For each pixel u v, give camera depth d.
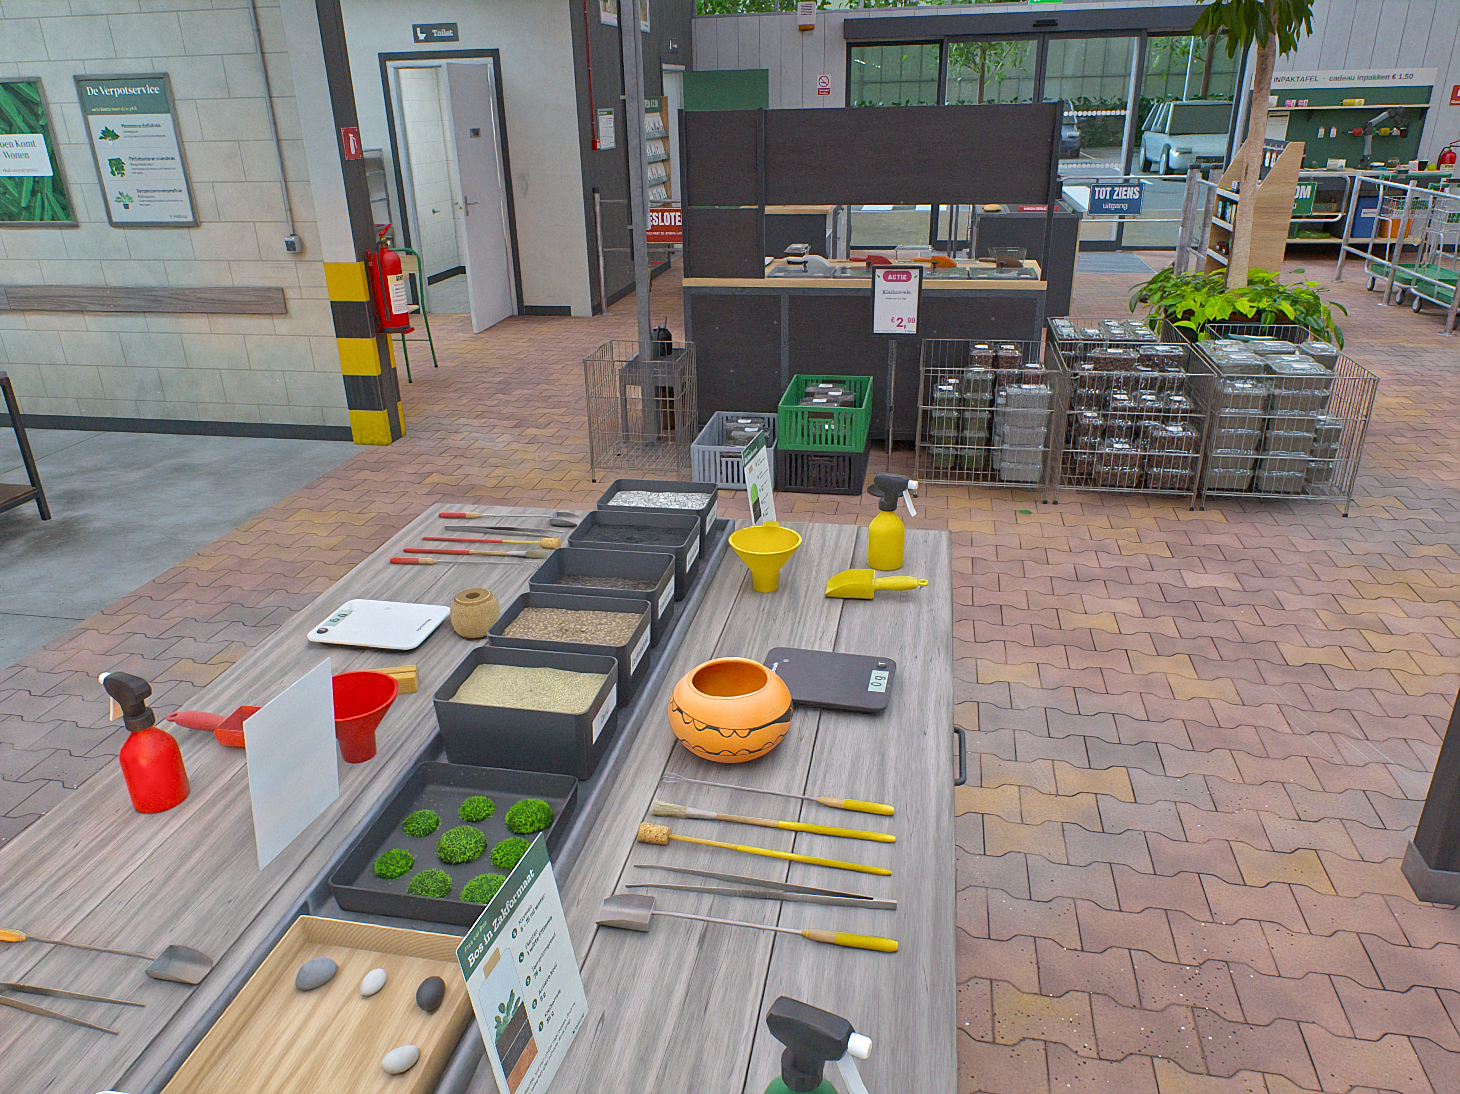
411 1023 1.000
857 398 5.318
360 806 1.326
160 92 5.302
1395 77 10.855
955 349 5.193
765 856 1.221
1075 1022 2.109
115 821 1.309
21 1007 1.035
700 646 1.693
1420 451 5.314
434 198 10.975
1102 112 11.485
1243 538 4.344
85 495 5.167
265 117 5.252
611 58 9.261
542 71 8.442
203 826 1.296
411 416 6.349
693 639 1.716
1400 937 2.298
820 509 4.761
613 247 9.633
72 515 4.913
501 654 1.470
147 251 5.678
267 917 1.148
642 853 1.231
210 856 1.244
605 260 9.423
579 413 6.324
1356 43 10.852
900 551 1.938
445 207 11.230
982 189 4.909
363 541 4.535
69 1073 0.967
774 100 12.176
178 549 4.501
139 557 4.429
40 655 3.645
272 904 1.166
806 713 1.502
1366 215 10.959
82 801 1.349
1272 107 11.040
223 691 1.597
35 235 5.774
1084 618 3.719
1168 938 2.311
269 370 5.820
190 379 5.944
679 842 1.247
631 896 1.139
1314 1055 2.024
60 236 5.746
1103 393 4.518
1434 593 3.837
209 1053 0.952
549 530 2.153
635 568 1.778
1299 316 5.293
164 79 5.263
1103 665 3.413
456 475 5.316
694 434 5.345
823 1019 0.783
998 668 3.411
